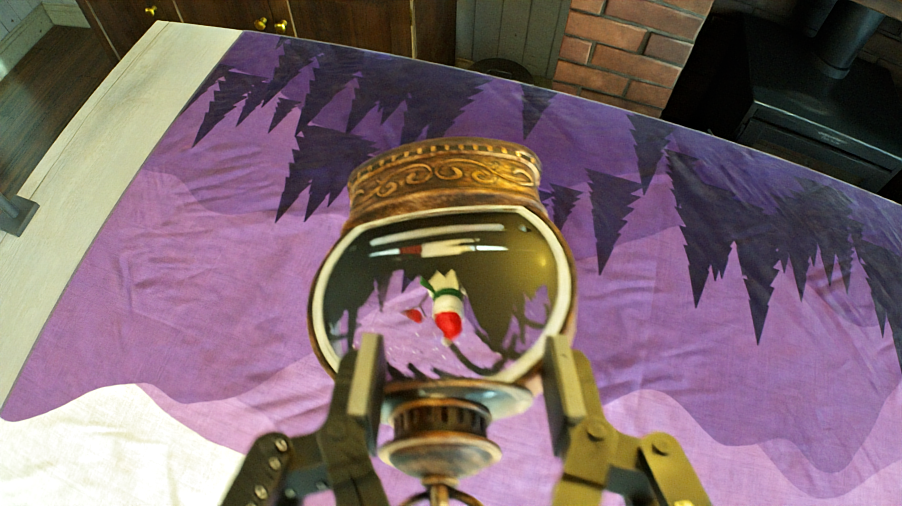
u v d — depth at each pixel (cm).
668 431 53.9
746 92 118.0
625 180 70.0
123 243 63.6
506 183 23.2
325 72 78.9
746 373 57.0
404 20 125.3
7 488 47.6
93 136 72.8
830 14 107.9
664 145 73.4
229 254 63.2
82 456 50.3
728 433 53.6
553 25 162.6
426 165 23.8
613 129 74.5
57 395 53.4
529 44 172.5
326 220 65.8
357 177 25.4
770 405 55.1
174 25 85.8
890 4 75.3
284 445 13.0
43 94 199.6
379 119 74.2
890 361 57.4
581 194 68.7
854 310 61.1
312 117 74.3
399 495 50.5
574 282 19.9
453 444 16.1
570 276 20.1
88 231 64.5
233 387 55.3
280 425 53.5
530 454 52.7
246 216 65.9
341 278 21.9
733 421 54.3
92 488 48.7
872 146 104.7
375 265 21.6
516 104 76.3
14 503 46.9
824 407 54.8
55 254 62.7
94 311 58.9
